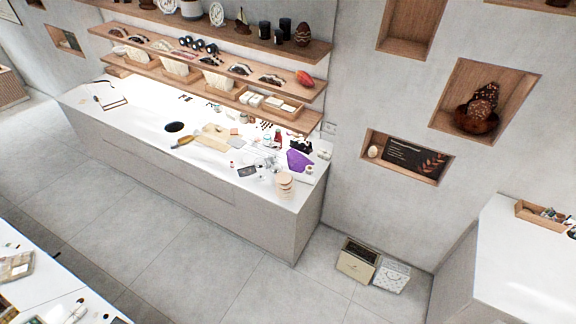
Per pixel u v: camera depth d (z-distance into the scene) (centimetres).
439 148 195.5
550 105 150.4
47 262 186.8
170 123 292.1
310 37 202.3
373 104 200.2
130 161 319.0
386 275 250.5
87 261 278.5
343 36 208.7
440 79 169.2
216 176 240.9
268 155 251.3
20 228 302.6
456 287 209.4
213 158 254.3
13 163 370.0
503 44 144.9
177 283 265.4
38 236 296.4
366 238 294.0
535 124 159.0
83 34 325.7
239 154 258.8
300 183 235.6
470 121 176.7
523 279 182.1
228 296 258.2
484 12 141.1
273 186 232.6
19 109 454.7
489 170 187.5
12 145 394.3
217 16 229.1
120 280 266.2
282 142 261.3
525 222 213.3
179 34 285.6
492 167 185.3
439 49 160.2
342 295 261.2
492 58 150.6
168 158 268.2
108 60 319.9
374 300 258.7
